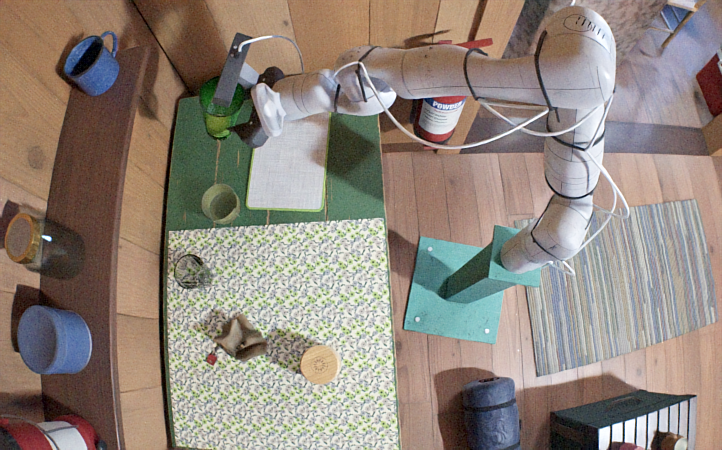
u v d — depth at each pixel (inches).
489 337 68.58
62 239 22.87
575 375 67.18
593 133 20.44
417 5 40.46
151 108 40.74
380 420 37.96
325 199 43.47
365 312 40.57
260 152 44.56
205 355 39.25
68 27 24.10
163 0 34.93
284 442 37.25
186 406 37.85
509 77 17.34
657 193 75.95
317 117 45.61
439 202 74.86
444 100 47.58
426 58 20.12
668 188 76.30
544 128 78.89
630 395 62.76
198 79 49.61
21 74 19.50
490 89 18.64
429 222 73.95
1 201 18.56
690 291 70.37
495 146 77.68
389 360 39.44
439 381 67.24
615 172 76.90
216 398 38.18
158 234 42.42
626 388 66.24
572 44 14.83
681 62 85.58
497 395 58.91
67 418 18.83
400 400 66.44
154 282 40.62
